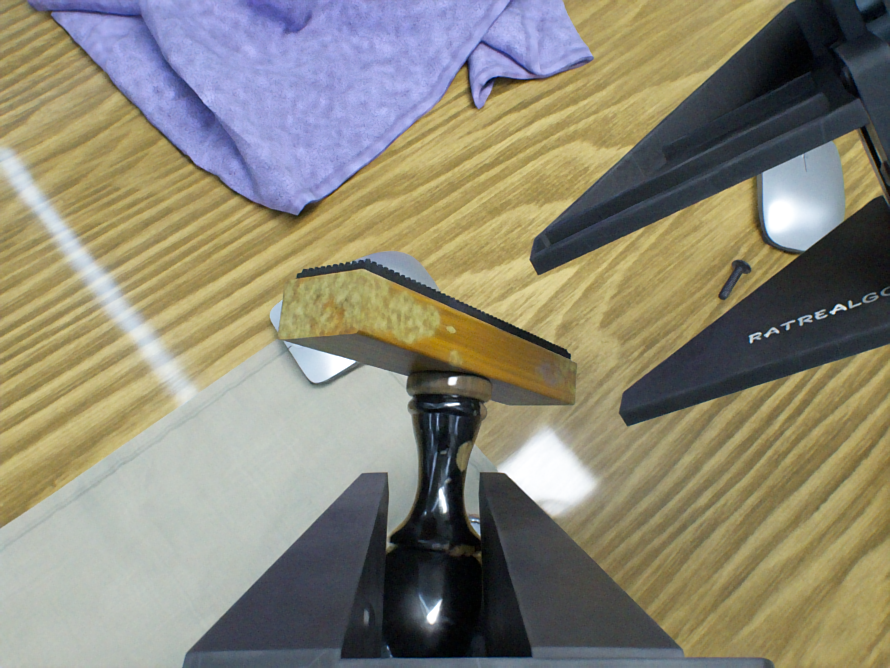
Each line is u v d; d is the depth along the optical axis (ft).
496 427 1.502
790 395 1.602
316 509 1.394
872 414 1.604
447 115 1.825
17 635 1.258
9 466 1.373
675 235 1.747
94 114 1.716
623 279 1.681
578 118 1.865
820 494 1.515
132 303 1.531
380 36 1.857
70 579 1.302
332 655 0.294
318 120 1.740
